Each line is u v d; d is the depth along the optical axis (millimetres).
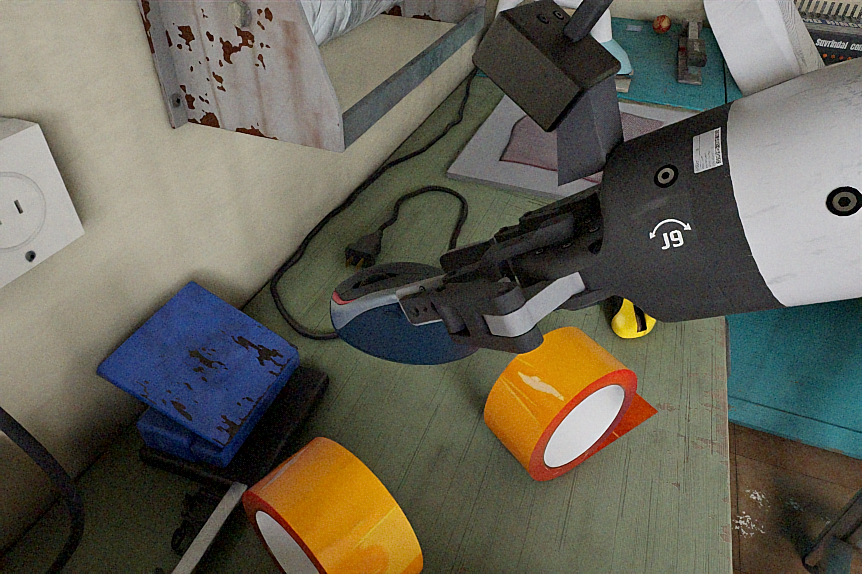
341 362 521
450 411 481
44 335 373
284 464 334
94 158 376
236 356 439
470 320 231
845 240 162
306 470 319
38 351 372
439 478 432
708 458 451
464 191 765
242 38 379
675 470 442
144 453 425
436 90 969
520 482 431
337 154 692
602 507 417
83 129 363
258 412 434
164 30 397
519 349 212
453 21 666
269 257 605
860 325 1150
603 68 216
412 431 464
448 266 329
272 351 455
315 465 321
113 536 391
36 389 377
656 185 194
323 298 589
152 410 419
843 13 1198
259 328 463
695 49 1109
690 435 468
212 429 397
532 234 246
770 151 170
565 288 219
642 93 1059
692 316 211
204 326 442
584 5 207
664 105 1016
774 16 186
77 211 374
